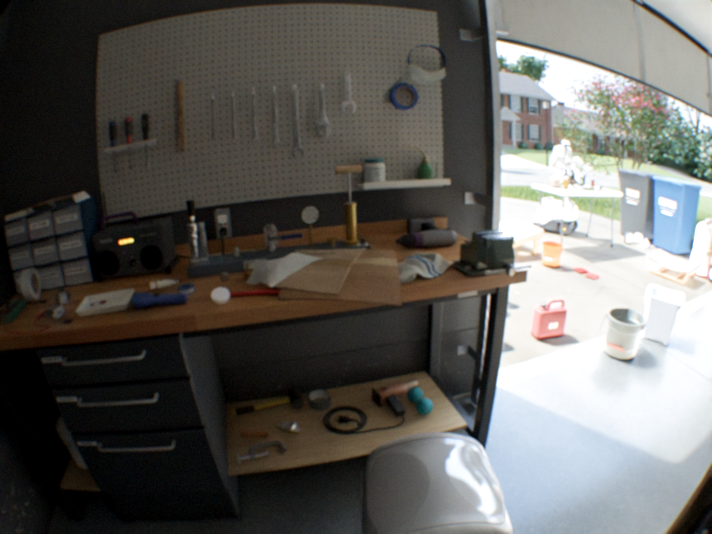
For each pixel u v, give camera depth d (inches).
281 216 61.83
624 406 70.01
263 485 59.64
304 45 53.35
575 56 63.31
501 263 43.10
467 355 80.07
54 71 42.64
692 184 154.58
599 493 50.23
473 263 47.49
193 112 52.19
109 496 43.78
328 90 56.66
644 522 41.04
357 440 58.88
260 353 67.87
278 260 47.34
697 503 31.82
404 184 60.37
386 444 36.18
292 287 42.79
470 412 76.54
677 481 46.01
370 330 72.20
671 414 63.23
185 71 49.71
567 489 53.06
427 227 60.90
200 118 52.80
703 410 60.64
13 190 46.14
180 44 47.97
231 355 66.52
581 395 76.66
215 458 45.67
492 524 25.67
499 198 64.62
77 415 38.33
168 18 45.80
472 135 66.01
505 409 76.16
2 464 34.27
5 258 47.07
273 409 66.48
